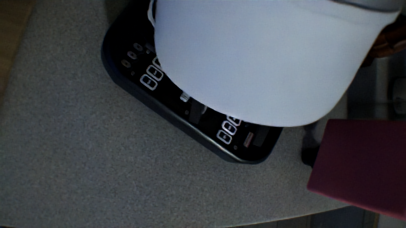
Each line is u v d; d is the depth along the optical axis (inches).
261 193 13.10
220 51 3.22
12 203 9.44
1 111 9.45
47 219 9.92
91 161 10.66
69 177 10.33
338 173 9.89
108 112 10.94
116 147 11.01
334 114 14.76
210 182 12.27
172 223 11.66
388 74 16.76
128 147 11.17
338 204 14.86
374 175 8.34
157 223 11.44
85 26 10.67
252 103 3.57
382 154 8.35
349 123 10.32
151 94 9.47
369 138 9.14
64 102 10.36
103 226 10.69
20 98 9.75
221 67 3.35
